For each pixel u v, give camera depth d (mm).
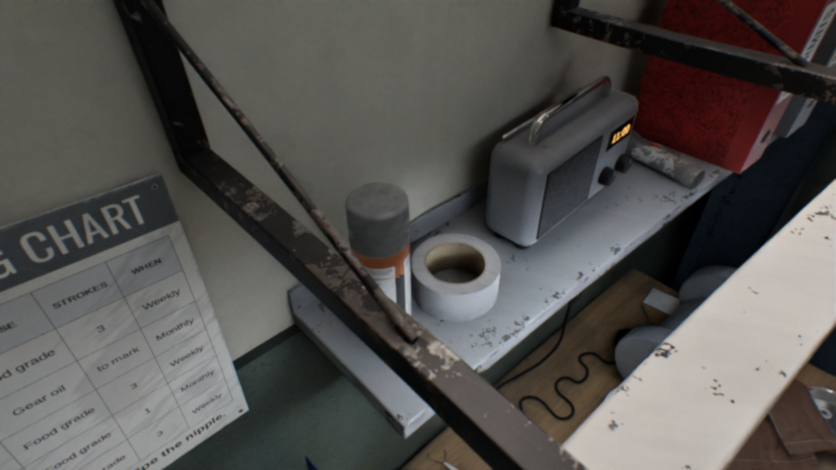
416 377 310
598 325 1454
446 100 710
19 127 414
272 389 751
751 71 625
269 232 398
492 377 1305
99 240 484
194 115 462
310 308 696
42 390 520
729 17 838
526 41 767
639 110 998
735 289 390
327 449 930
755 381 334
